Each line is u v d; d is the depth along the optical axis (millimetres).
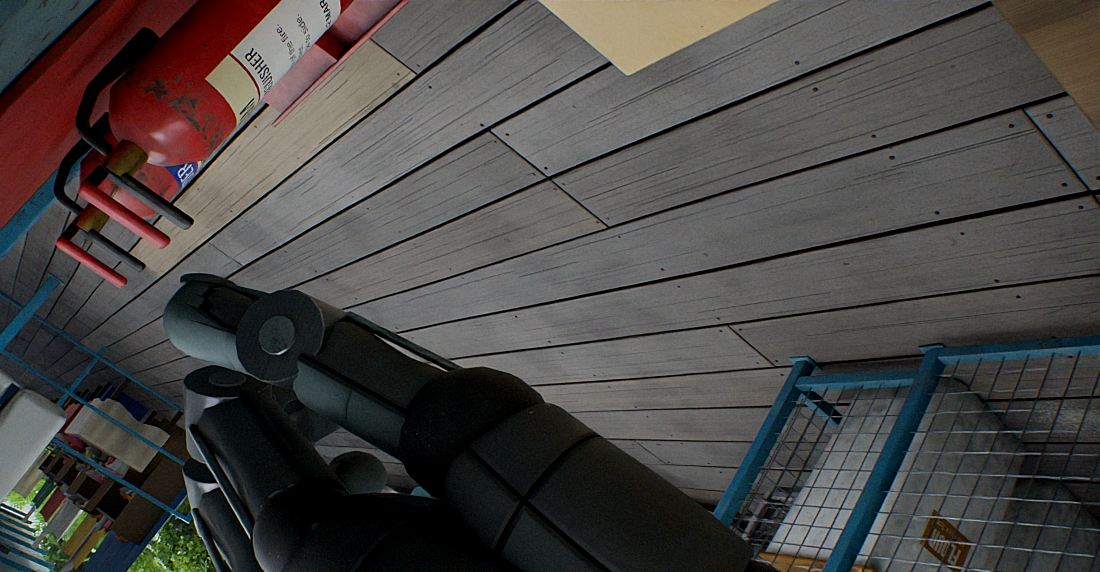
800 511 2030
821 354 2165
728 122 1625
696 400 2772
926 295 1753
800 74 1430
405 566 141
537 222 2310
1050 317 1606
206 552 22868
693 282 2183
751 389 2519
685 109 1655
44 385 15995
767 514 3005
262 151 2751
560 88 1817
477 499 145
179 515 8134
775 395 2475
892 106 1385
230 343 185
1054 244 1445
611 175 1966
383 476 269
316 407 176
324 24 886
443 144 2205
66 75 759
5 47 583
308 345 175
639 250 2183
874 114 1420
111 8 706
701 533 135
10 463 213
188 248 4038
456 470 151
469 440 153
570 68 1719
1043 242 1455
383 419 164
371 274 3213
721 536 136
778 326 2157
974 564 1900
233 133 2744
